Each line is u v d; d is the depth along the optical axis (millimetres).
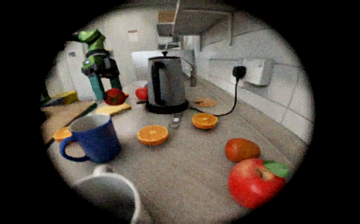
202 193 174
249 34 330
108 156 231
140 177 204
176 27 650
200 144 284
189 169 219
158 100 363
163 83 401
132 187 101
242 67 327
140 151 266
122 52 2858
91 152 210
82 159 209
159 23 1748
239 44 393
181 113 447
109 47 2763
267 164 144
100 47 315
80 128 233
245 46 362
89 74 294
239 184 133
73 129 211
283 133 233
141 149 272
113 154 240
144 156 252
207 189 180
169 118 412
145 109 490
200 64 933
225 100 513
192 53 1095
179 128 351
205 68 816
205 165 226
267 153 244
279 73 251
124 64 3014
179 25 608
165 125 369
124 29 2583
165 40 1967
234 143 214
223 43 512
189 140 299
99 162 228
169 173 212
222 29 499
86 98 3389
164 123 381
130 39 2716
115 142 242
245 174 136
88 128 251
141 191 179
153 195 173
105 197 128
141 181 196
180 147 276
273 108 281
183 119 403
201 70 919
